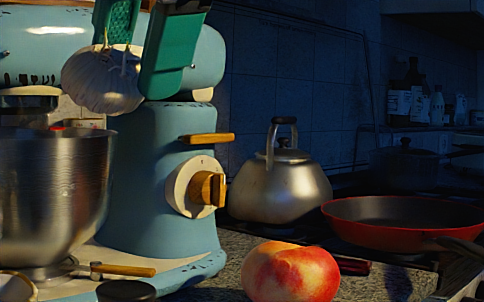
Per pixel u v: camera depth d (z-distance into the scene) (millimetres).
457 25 1691
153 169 570
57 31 418
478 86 2410
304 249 486
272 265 468
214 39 586
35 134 565
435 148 1868
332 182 1301
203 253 591
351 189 1307
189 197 578
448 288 655
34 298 279
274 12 1180
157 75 326
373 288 573
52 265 464
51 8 424
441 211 879
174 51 315
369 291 563
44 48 410
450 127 1948
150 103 568
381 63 1639
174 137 566
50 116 829
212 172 582
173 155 568
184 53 322
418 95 1719
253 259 495
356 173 1390
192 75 561
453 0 1441
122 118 585
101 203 456
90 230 451
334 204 870
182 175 567
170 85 339
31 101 433
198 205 592
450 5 1449
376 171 1289
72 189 417
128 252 576
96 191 445
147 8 835
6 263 423
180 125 567
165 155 566
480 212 800
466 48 2269
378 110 1650
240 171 928
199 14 305
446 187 1363
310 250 484
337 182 1337
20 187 386
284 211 861
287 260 467
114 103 330
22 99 427
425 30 1880
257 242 772
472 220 809
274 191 864
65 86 328
